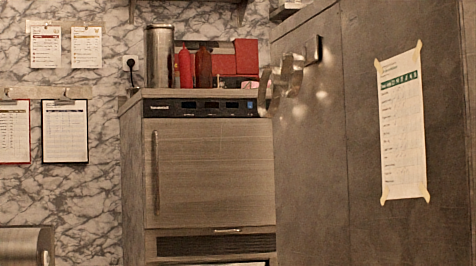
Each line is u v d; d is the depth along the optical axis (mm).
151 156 3858
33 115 4445
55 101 4439
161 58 3985
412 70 1844
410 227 1856
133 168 4120
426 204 1788
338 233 2239
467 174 1634
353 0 2140
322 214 2346
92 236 4460
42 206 4412
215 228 3938
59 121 4440
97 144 4512
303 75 2481
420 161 1812
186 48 4260
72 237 4434
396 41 1917
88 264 4440
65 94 4487
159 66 3981
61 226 4426
